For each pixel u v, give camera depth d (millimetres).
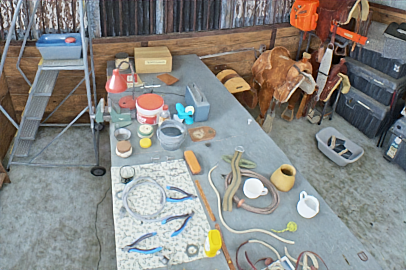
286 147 1861
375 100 1645
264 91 2189
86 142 2274
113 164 1056
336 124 1958
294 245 495
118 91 1302
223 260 512
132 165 1047
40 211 1393
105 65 2393
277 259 466
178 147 1141
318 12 2130
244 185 787
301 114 2070
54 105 2451
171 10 2383
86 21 2364
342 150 1478
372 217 886
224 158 1005
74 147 2190
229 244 568
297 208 624
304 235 518
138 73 2071
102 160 2017
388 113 1454
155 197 840
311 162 1580
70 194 1595
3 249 1022
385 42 1625
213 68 2526
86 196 1584
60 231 1236
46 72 1967
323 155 1610
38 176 1762
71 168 1898
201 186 873
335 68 1935
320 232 506
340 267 371
